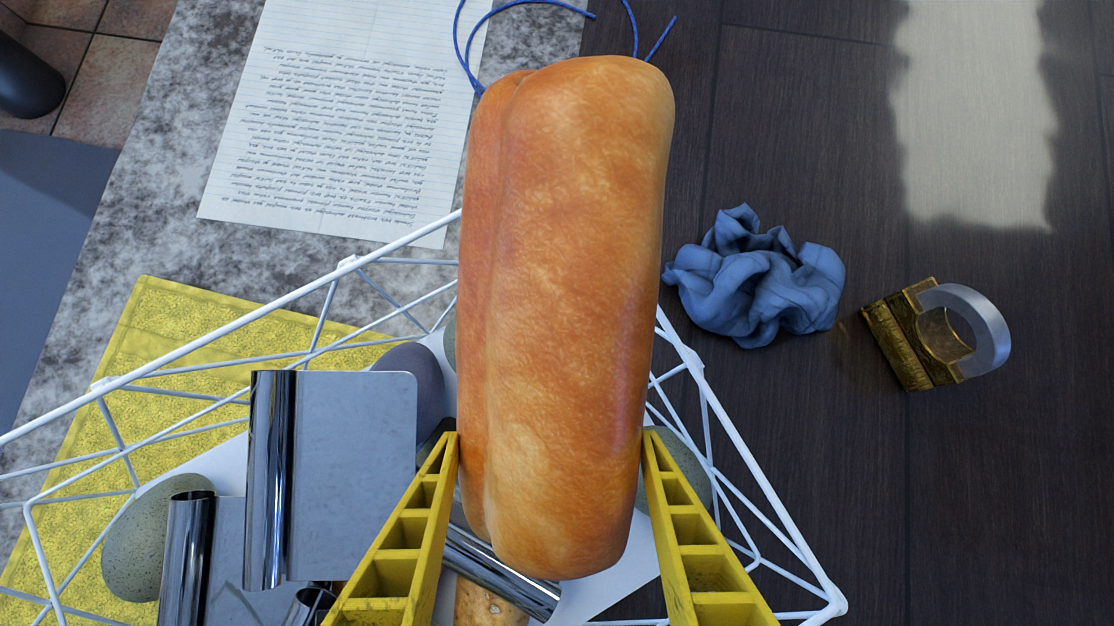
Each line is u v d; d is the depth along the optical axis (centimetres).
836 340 42.0
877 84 47.6
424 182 45.0
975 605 37.6
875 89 47.5
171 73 47.3
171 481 34.5
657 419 40.4
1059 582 38.0
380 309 42.4
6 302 134.2
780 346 41.9
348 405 30.6
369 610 10.9
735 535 38.5
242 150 45.5
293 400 30.5
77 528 37.9
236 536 31.0
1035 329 42.4
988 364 33.4
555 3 49.2
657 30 48.7
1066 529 38.9
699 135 46.2
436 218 44.2
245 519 29.1
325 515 30.2
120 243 43.5
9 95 138.2
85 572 37.3
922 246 44.0
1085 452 40.2
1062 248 44.1
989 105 47.2
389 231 43.9
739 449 23.1
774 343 41.9
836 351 41.8
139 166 45.1
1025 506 39.2
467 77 47.4
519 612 32.6
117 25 154.6
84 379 40.8
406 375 30.9
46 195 141.1
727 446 40.0
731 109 46.8
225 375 40.6
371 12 48.9
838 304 42.7
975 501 39.3
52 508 38.2
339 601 11.0
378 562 12.0
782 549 38.3
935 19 49.3
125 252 43.3
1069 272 43.6
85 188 141.7
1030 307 42.8
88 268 42.9
